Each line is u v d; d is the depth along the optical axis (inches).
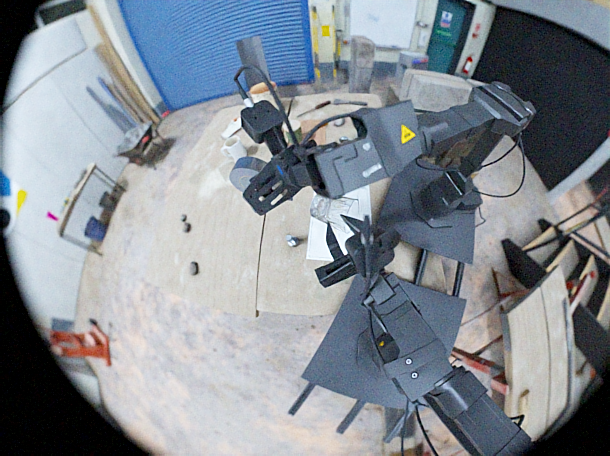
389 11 74.20
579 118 25.79
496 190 54.72
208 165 26.60
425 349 3.80
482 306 28.83
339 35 88.72
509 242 36.61
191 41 68.53
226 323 28.50
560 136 40.40
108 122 46.44
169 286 12.71
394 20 79.01
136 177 59.72
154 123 90.44
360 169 5.76
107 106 42.98
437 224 18.35
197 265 15.57
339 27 84.19
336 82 102.19
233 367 20.01
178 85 90.87
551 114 44.23
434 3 65.52
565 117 34.89
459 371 2.33
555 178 45.68
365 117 5.35
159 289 29.03
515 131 5.79
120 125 55.58
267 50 89.67
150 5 32.83
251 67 4.57
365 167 5.77
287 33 81.96
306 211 21.40
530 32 38.36
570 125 32.48
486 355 17.79
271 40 84.00
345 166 5.67
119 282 23.13
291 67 101.98
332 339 11.24
